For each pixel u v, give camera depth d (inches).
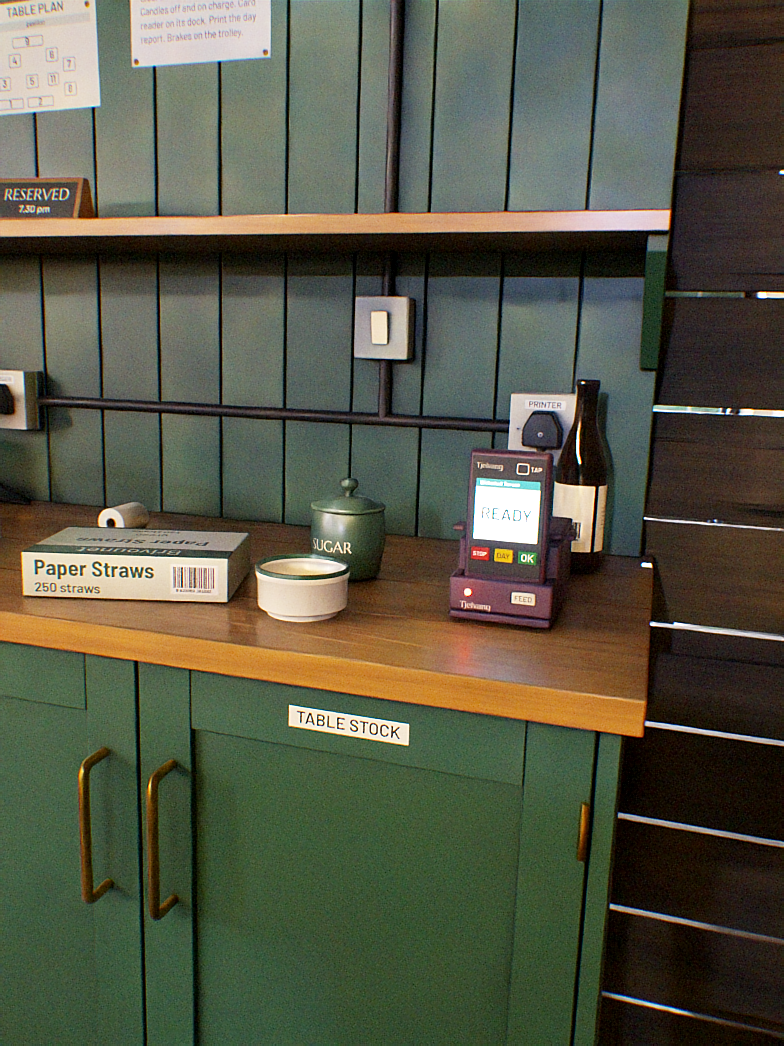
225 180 46.52
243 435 48.78
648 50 39.44
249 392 48.22
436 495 46.01
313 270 45.92
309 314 46.40
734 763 47.60
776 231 42.57
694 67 42.44
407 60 42.66
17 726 34.03
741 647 46.45
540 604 30.73
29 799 34.49
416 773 29.20
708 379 44.65
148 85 46.90
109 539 35.17
